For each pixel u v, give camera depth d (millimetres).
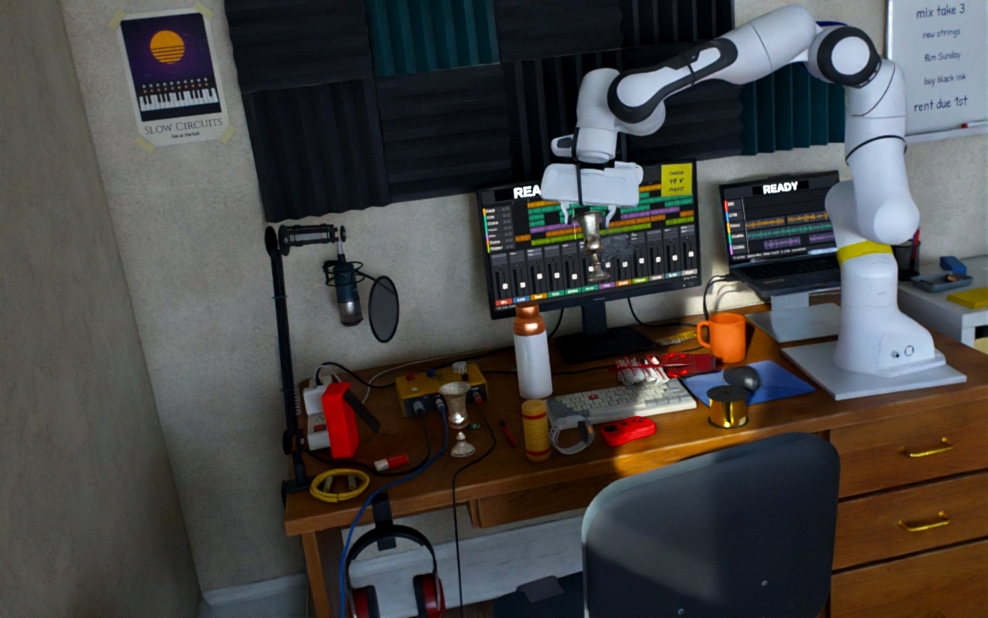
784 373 1917
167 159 2019
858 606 1875
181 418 2187
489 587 2483
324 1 1952
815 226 2269
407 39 2024
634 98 1670
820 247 2272
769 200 2256
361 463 1713
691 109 2206
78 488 1538
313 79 2009
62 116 1782
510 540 2452
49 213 1613
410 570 2417
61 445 1490
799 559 1311
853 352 1860
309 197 2080
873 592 1873
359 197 2083
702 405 1815
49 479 1415
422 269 2210
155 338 2121
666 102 2194
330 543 1904
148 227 2050
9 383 1319
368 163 2087
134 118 1981
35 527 1331
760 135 2276
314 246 2140
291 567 2355
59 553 1407
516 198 2048
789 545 1292
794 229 2264
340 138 2066
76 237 1749
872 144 1723
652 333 2253
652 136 2199
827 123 2294
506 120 2114
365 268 2180
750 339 2142
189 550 2266
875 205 1709
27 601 1262
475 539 2438
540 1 2050
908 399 1744
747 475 1219
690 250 2173
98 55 1932
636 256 2148
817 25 1701
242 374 2188
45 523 1371
